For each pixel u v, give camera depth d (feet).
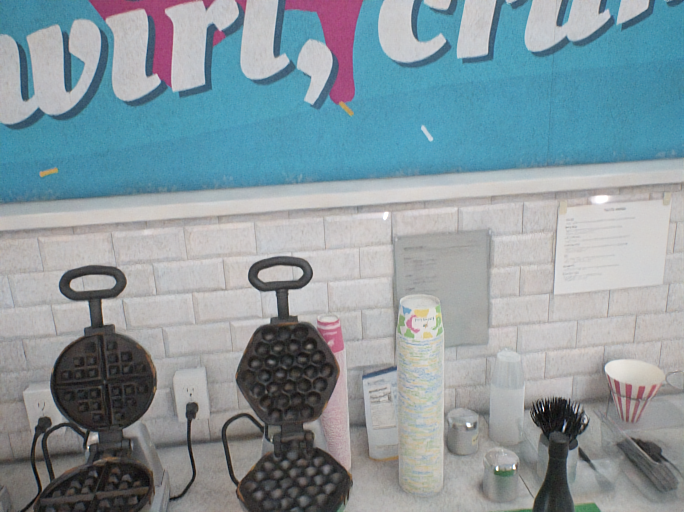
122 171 4.639
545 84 4.800
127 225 4.386
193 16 4.373
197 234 4.462
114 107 4.497
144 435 4.104
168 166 4.666
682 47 4.834
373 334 4.860
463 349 4.991
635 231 4.836
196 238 4.470
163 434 4.918
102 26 4.327
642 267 4.937
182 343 4.703
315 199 4.413
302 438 3.927
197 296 4.606
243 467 4.645
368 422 4.582
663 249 4.910
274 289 3.841
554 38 4.702
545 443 4.446
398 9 4.513
